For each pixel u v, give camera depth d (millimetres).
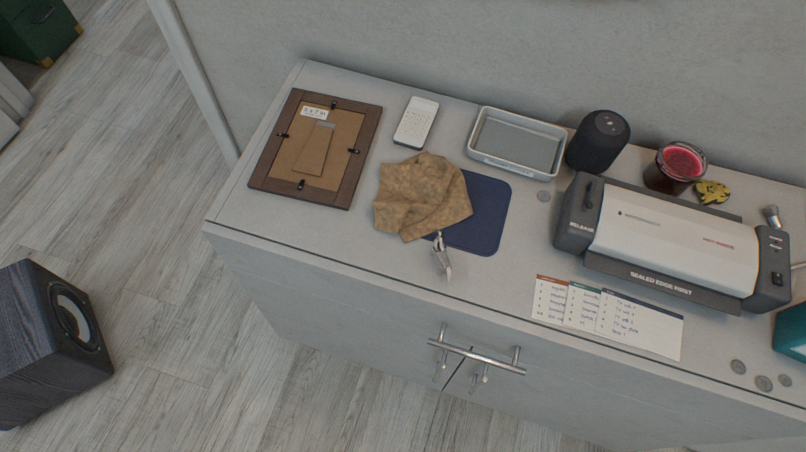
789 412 697
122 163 1751
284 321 1211
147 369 1418
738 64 737
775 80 741
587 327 739
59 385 1265
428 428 1368
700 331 744
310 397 1396
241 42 1037
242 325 1488
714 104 808
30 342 1141
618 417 993
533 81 882
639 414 926
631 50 770
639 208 760
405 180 835
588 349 728
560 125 954
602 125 790
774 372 719
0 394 1150
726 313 760
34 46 1862
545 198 845
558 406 1075
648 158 897
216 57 1106
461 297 756
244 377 1416
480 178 861
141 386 1396
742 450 1199
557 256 796
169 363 1428
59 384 1261
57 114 1844
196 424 1354
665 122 870
